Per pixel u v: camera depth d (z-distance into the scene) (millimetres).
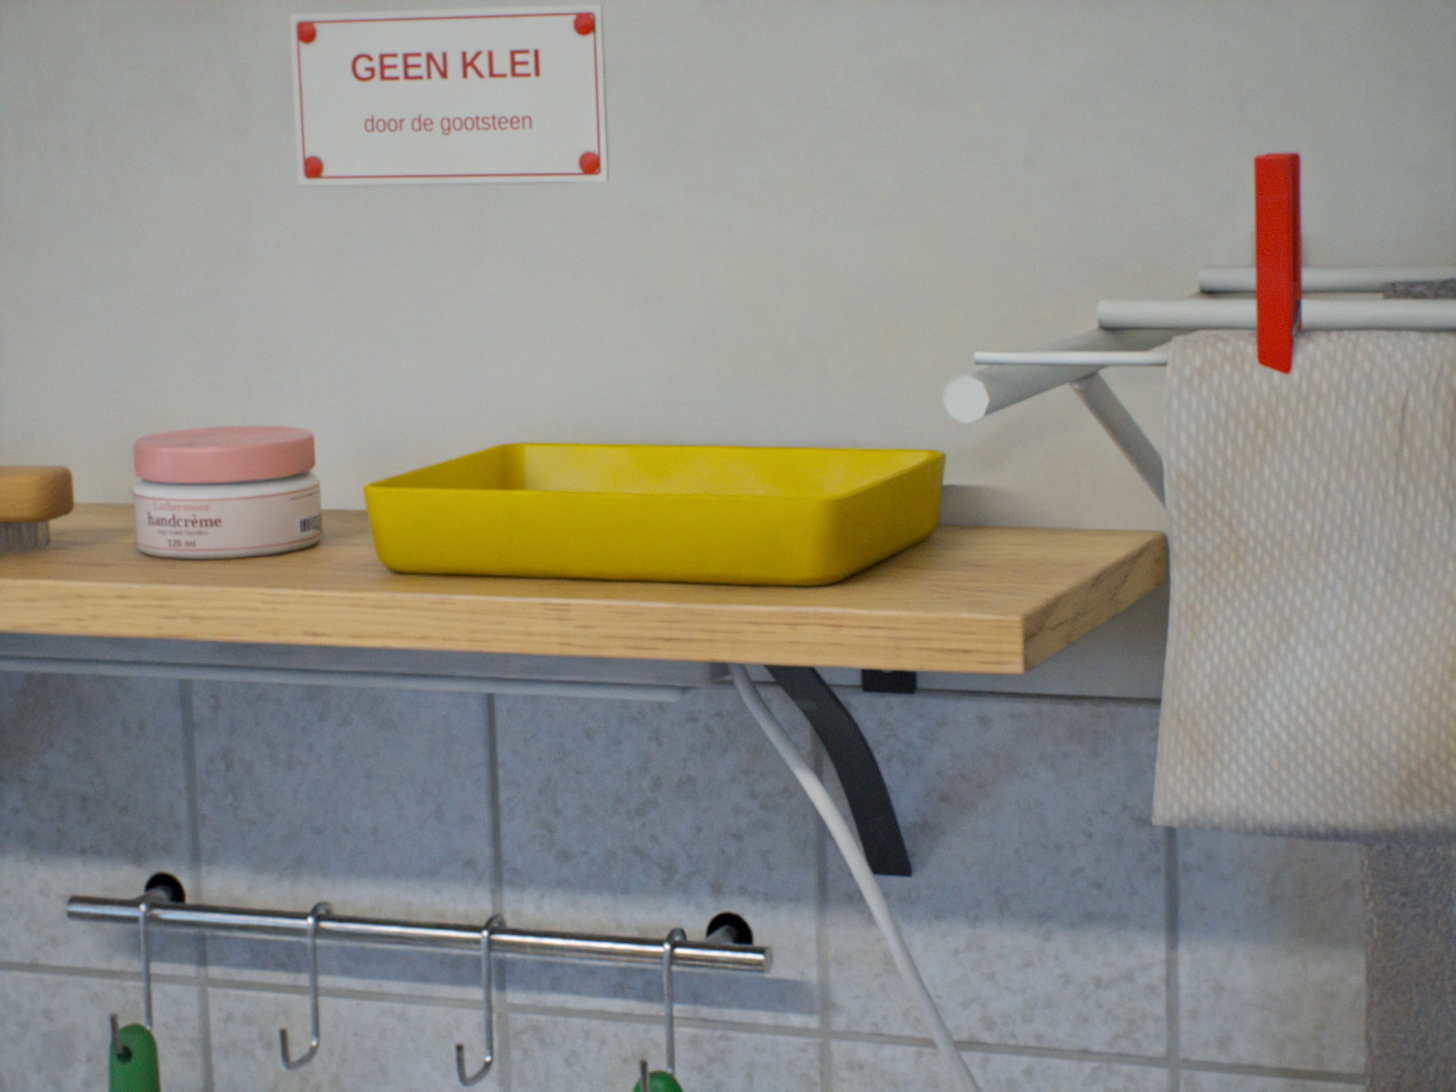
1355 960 1401
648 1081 1451
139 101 1553
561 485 1467
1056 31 1393
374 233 1520
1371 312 1103
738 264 1459
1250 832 998
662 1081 1459
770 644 1261
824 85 1433
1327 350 974
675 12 1452
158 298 1565
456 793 1542
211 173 1545
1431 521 963
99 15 1554
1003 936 1456
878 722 1462
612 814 1515
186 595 1349
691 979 1513
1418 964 1255
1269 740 984
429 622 1312
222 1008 1604
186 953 1607
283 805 1576
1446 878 1243
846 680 1470
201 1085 1615
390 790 1554
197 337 1561
